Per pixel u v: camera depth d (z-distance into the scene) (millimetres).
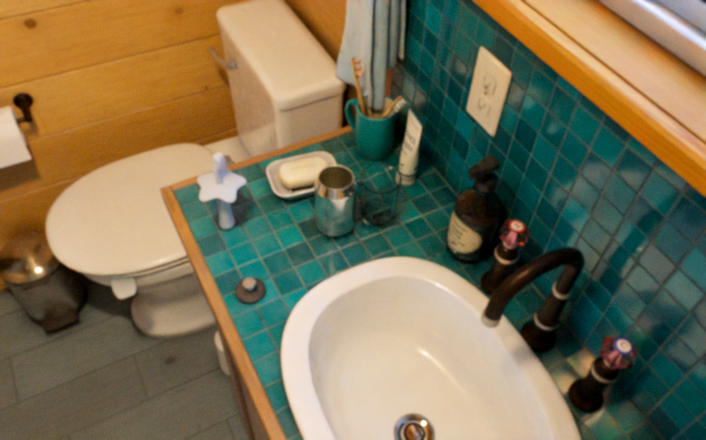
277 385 834
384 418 951
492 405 942
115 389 1677
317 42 1384
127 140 1710
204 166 1608
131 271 1398
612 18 753
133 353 1750
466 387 978
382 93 1081
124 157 1745
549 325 850
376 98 1087
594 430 814
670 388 768
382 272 951
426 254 993
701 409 730
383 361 1010
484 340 916
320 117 1342
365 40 1004
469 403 966
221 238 996
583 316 874
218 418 1638
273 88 1268
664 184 665
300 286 941
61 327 1752
